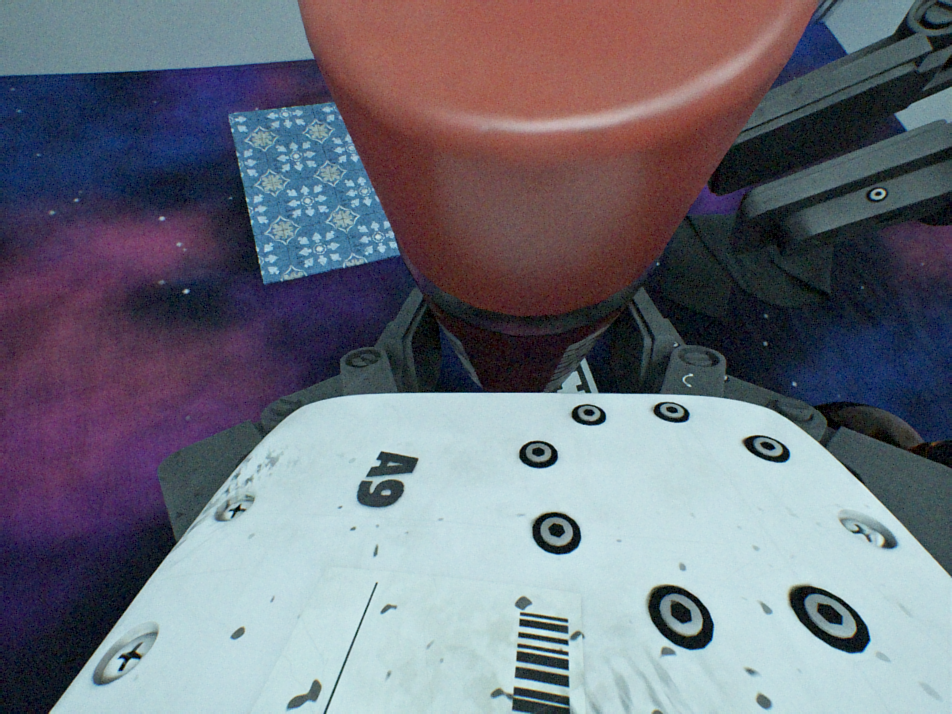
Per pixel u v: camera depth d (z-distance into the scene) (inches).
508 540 2.01
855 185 3.94
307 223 17.53
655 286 19.22
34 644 12.16
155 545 13.23
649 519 2.10
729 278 19.89
